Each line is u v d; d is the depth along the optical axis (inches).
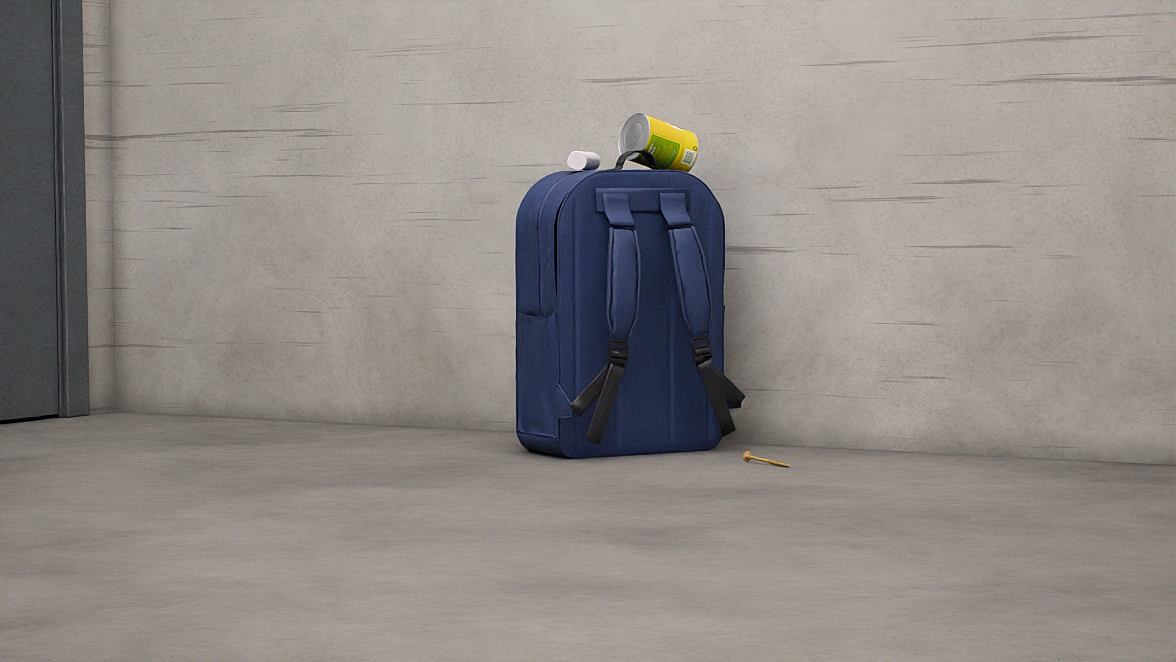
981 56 145.72
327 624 89.77
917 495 127.40
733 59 154.12
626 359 144.92
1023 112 144.56
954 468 139.94
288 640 86.55
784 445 153.57
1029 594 95.49
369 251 169.19
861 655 83.01
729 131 154.53
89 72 178.34
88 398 178.33
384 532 114.54
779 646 84.77
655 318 148.30
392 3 167.16
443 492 130.06
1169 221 140.42
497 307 164.06
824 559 105.08
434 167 166.08
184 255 177.59
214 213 175.98
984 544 109.30
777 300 153.41
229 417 176.07
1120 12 141.27
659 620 90.15
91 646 85.63
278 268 173.29
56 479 137.36
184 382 178.19
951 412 147.84
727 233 154.96
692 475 137.27
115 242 180.87
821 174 151.43
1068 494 127.40
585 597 95.47
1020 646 84.47
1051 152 143.80
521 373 149.52
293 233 172.45
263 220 173.75
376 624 89.70
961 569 102.01
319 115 170.78
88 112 178.34
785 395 153.46
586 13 159.40
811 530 114.27
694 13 155.37
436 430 165.09
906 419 149.36
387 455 149.12
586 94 159.71
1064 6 142.95
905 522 116.86
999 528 114.53
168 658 83.29
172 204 177.92
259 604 94.32
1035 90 144.11
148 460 147.13
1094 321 142.99
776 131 152.85
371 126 168.57
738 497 127.05
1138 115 141.03
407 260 167.60
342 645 85.51
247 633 88.01
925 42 147.49
